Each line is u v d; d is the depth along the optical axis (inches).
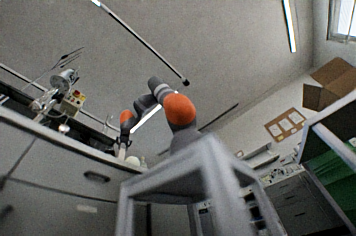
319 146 26.76
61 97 34.05
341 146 13.68
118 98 107.60
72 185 15.19
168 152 178.44
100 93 101.38
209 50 85.67
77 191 15.25
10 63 68.43
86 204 15.13
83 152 18.80
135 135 145.33
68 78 29.83
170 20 69.51
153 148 167.66
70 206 13.49
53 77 27.50
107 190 18.80
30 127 13.69
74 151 18.42
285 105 105.26
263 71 100.18
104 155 21.12
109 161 21.39
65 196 13.72
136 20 67.30
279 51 86.70
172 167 11.15
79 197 14.99
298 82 103.34
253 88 113.32
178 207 37.52
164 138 154.40
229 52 87.23
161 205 33.41
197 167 9.28
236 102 124.42
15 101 31.69
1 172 9.79
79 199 14.83
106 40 73.01
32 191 11.24
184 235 31.90
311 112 85.33
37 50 67.44
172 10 65.35
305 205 49.61
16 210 9.27
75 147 17.68
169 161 11.71
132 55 83.21
